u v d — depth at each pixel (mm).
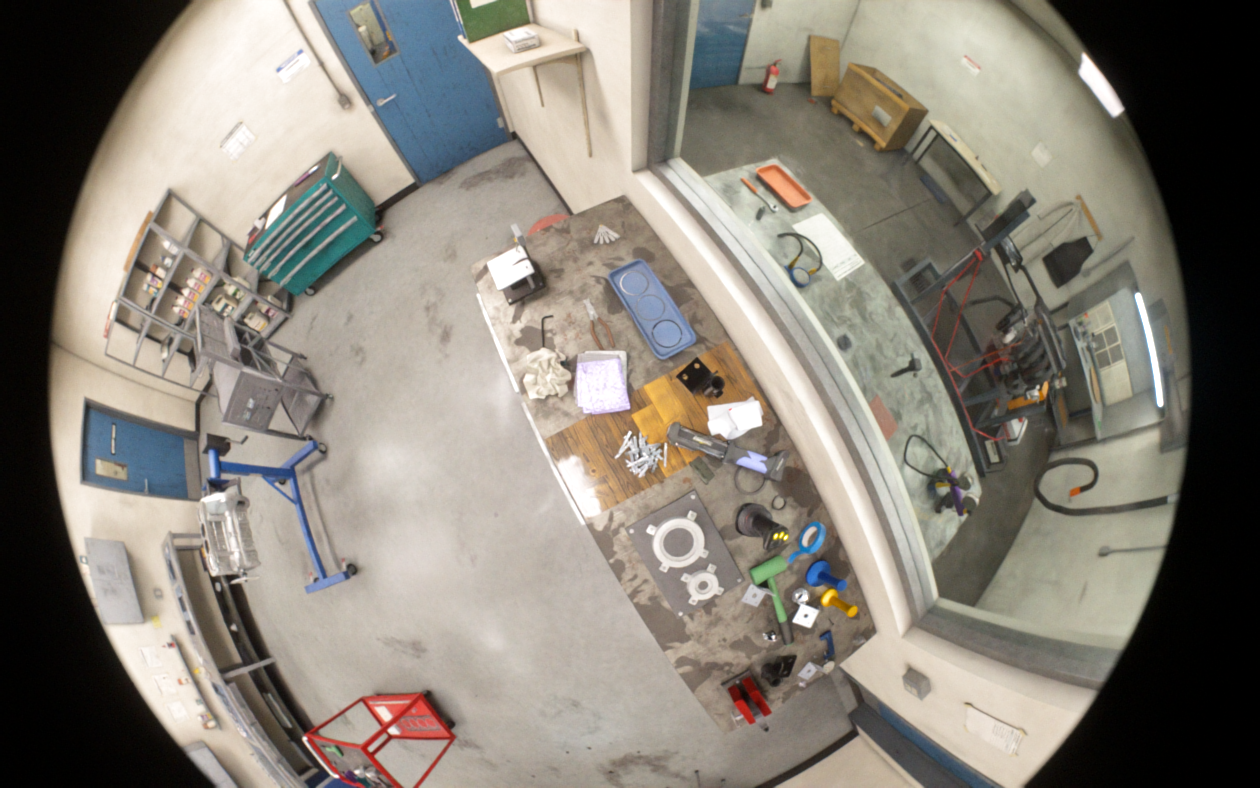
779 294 799
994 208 1784
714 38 2072
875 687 749
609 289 1029
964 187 2067
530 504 1717
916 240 2158
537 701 1371
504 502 1721
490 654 1465
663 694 1381
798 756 1094
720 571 794
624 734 1289
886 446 727
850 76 2094
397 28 987
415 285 2110
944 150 2037
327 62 869
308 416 1703
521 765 1174
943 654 373
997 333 1245
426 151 2116
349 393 1912
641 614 779
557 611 1552
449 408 1866
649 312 1000
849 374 784
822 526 753
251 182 1128
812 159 2392
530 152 2306
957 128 1658
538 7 683
